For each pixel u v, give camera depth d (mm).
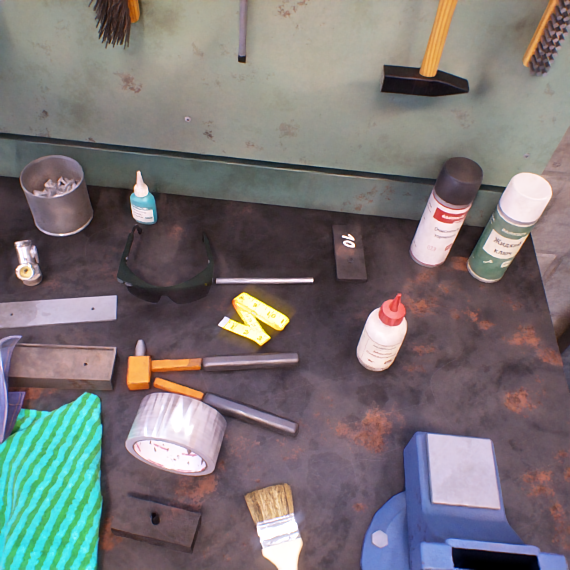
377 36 808
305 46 828
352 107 902
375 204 1086
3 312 922
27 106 943
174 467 792
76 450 776
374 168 994
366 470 822
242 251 1035
